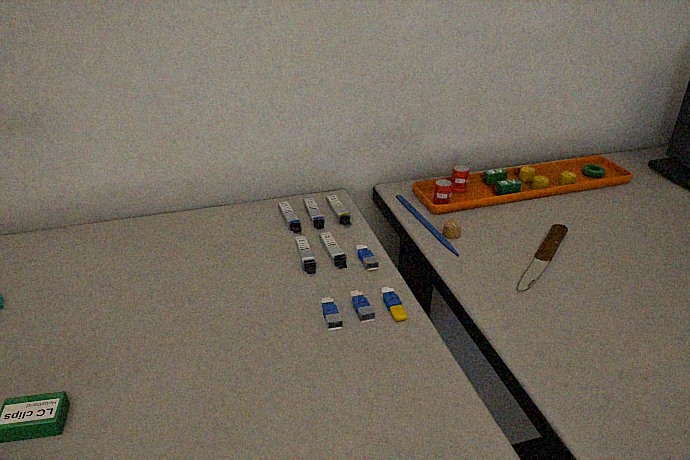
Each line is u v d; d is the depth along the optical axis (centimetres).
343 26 66.9
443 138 78.4
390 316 55.0
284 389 47.1
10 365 49.4
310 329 53.4
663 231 68.4
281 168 73.7
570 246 65.5
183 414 44.9
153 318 54.7
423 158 79.1
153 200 70.9
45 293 57.9
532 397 46.8
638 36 79.2
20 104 61.2
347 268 61.7
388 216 74.4
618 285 59.3
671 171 79.1
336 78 69.8
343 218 69.3
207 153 69.8
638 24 78.2
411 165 79.1
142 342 51.8
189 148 68.9
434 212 71.2
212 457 41.6
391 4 67.2
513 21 72.7
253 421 44.4
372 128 74.6
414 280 80.2
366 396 46.5
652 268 61.9
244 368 49.1
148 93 64.4
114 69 62.1
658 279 60.2
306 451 42.1
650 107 86.1
